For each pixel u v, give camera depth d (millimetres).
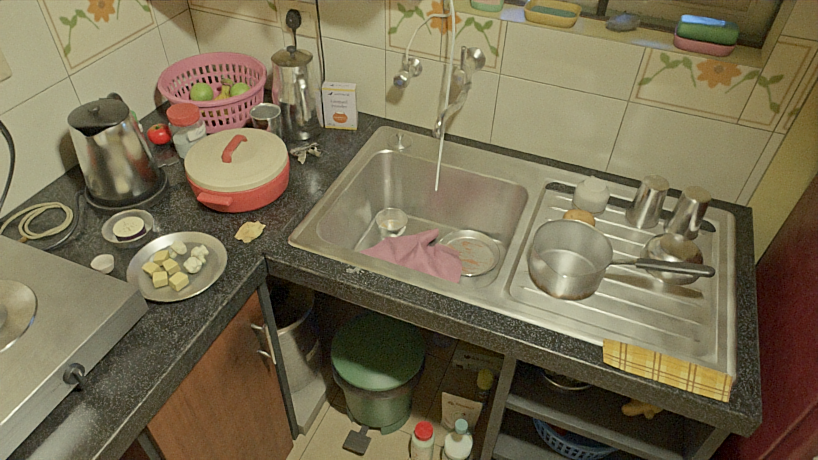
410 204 1555
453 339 2039
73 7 1276
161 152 1446
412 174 1492
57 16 1246
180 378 1023
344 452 1736
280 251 1202
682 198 1219
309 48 1536
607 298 1136
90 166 1201
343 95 1474
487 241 1503
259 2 1504
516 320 1085
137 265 1155
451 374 1944
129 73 1473
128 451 1086
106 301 990
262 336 1311
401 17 1376
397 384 1554
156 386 963
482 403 1818
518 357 1078
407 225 1551
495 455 1431
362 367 1568
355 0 1394
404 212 1535
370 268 1169
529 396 1272
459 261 1426
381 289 1133
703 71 1193
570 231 1191
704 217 1312
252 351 1285
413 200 1543
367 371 1560
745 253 1233
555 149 1444
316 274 1158
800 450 926
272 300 1650
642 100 1280
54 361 900
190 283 1131
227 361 1192
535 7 1304
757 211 1346
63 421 915
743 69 1161
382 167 1499
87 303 985
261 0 1497
